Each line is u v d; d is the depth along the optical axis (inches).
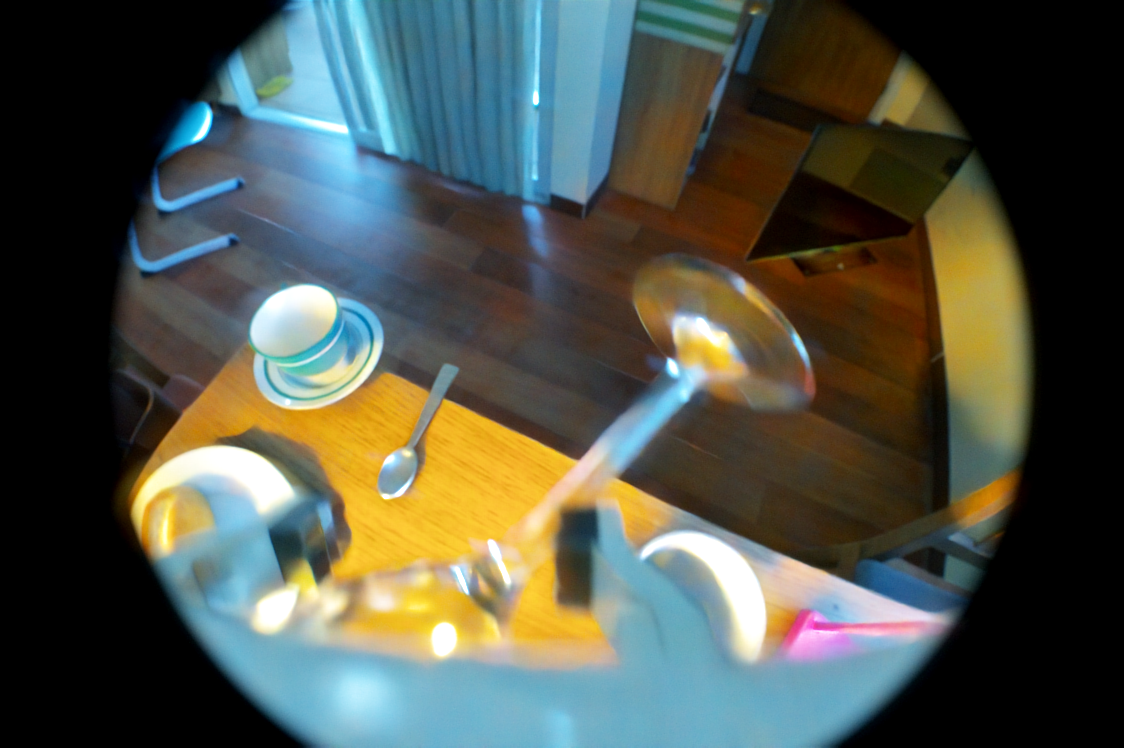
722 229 65.96
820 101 98.66
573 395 48.36
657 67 50.38
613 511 3.47
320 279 54.64
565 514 3.44
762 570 12.30
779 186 74.26
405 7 44.49
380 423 13.88
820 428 48.50
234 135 73.15
